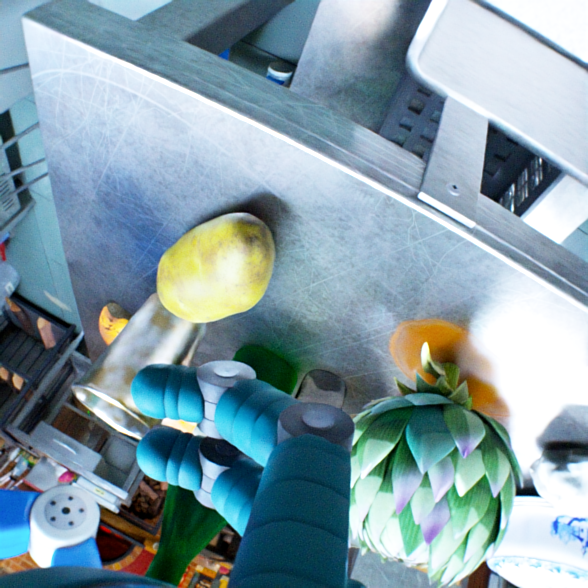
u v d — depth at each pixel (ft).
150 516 19.525
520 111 0.956
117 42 0.696
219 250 0.766
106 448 10.602
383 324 0.946
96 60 0.692
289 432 0.281
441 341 0.911
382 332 0.968
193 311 0.885
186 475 0.343
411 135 2.780
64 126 0.847
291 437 0.278
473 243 0.697
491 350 0.874
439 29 1.076
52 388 10.373
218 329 1.241
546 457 1.007
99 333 1.642
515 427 1.053
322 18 2.442
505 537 1.319
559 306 0.718
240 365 0.372
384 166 0.714
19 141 5.597
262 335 1.173
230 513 0.318
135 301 1.313
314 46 2.598
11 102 2.214
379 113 2.790
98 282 1.318
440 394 0.841
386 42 2.416
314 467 0.246
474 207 0.706
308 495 0.222
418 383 0.782
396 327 0.937
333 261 0.859
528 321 0.774
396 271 0.814
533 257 0.717
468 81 0.947
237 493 0.319
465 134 0.828
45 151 0.932
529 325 0.780
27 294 9.877
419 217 0.703
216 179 0.810
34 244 7.755
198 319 0.914
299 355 1.179
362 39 2.455
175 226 0.963
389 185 0.691
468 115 0.878
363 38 2.448
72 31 0.679
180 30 0.893
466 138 0.821
